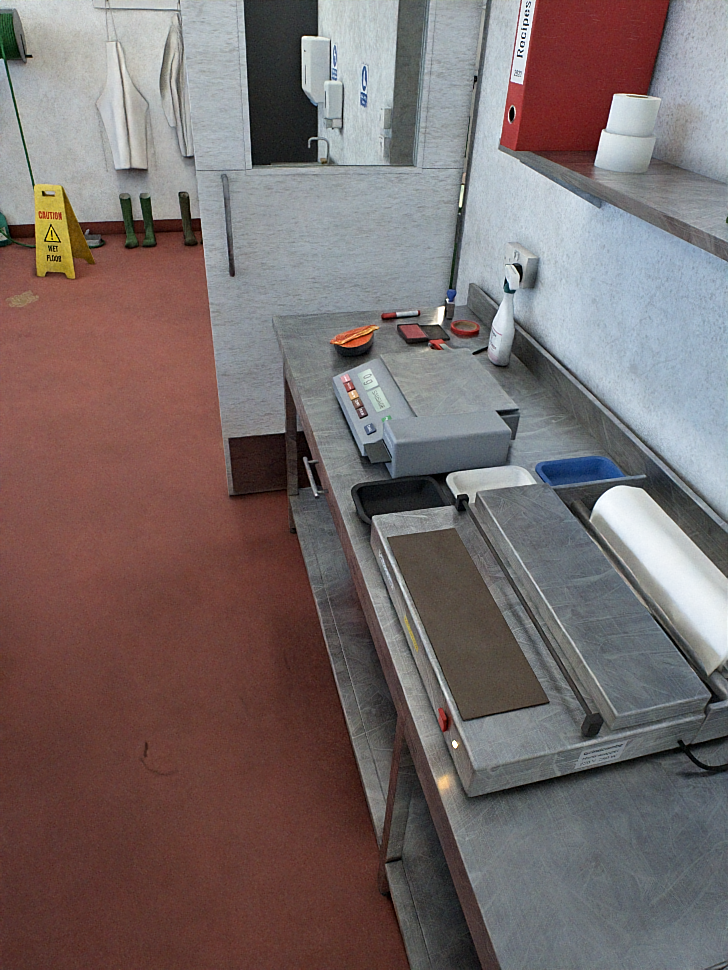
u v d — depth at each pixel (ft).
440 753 3.069
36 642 7.119
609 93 4.325
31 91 16.318
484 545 3.834
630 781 2.991
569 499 4.325
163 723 6.409
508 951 2.426
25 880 5.210
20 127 15.763
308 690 6.790
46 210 15.293
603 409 5.217
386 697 5.994
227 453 8.858
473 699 2.972
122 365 12.347
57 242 15.541
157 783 5.920
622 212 4.855
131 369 12.233
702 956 2.430
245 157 6.755
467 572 3.629
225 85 6.337
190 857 5.421
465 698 2.974
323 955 4.897
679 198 3.490
